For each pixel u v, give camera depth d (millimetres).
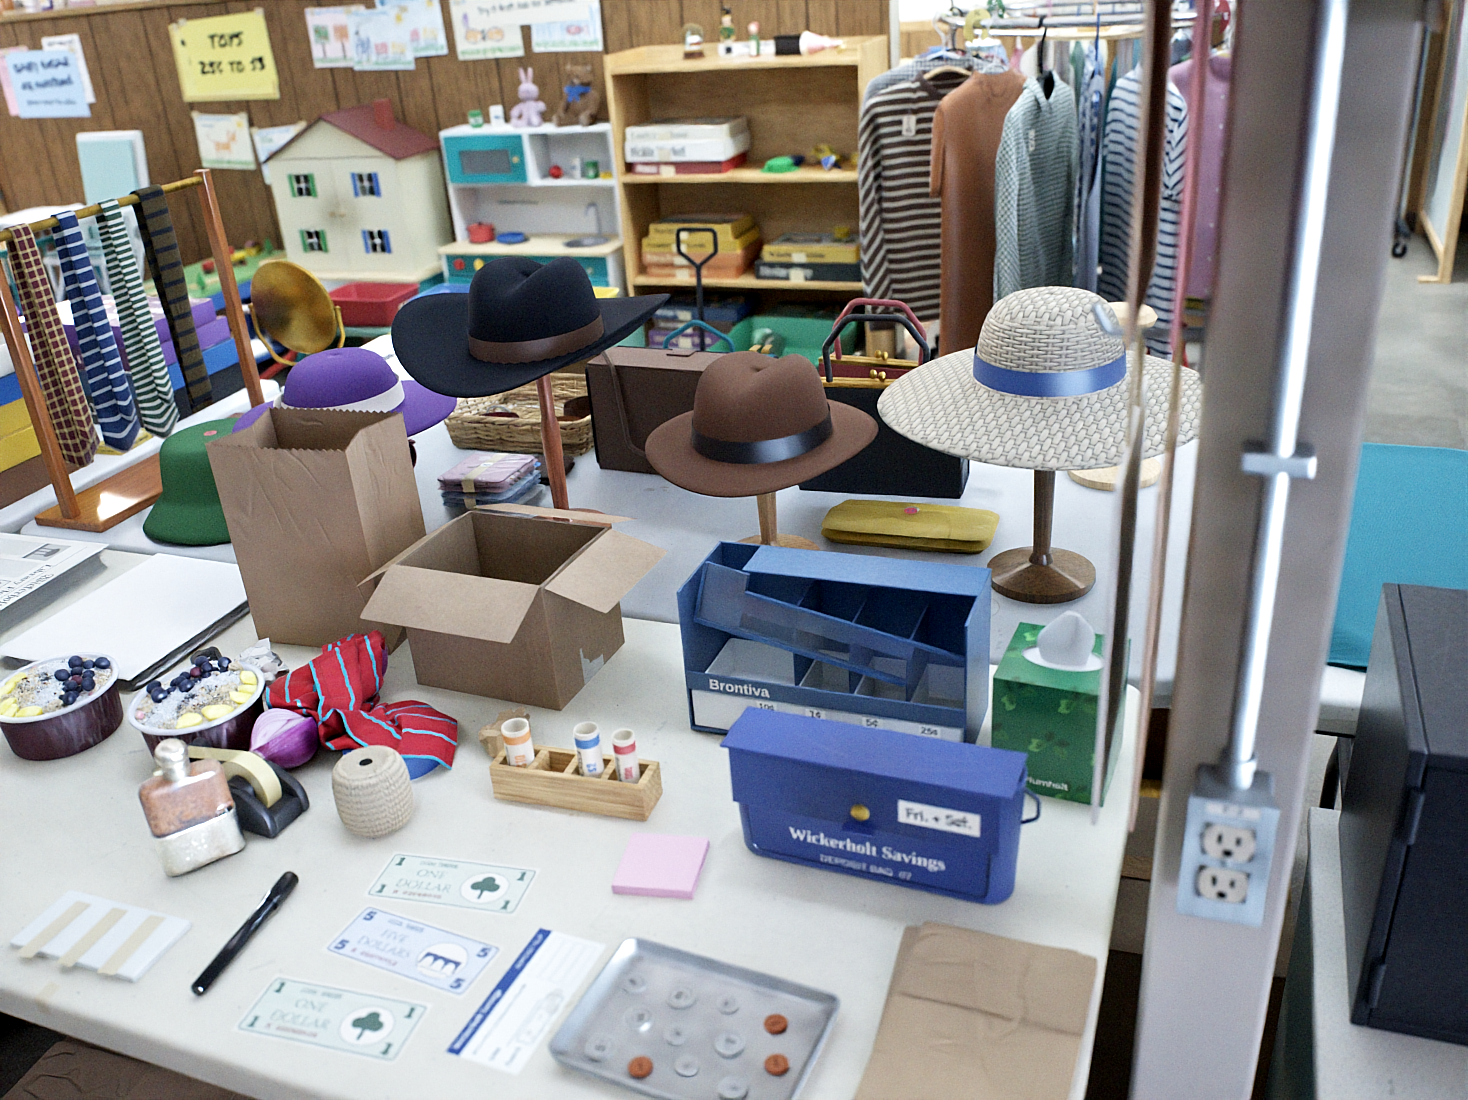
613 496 1981
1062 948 1043
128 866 1234
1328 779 2101
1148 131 729
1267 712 887
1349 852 1225
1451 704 1014
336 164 4717
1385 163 710
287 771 1364
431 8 4637
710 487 1525
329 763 1373
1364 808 1160
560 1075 968
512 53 4598
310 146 4733
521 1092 955
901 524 1745
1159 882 984
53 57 5362
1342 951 1176
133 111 5341
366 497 1523
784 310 4486
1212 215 3234
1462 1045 1065
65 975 1100
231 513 1549
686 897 1137
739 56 4228
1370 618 1468
